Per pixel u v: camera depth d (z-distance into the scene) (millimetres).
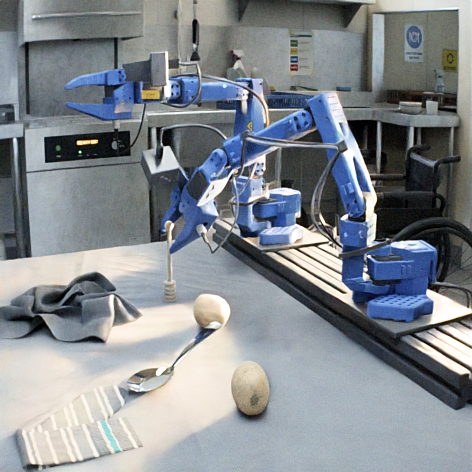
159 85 814
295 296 951
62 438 574
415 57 4987
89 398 656
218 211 4130
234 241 1155
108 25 3298
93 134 3350
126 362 748
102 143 3381
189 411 642
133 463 550
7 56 3707
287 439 592
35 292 888
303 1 4450
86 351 773
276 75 4507
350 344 800
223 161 830
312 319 880
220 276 1058
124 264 1116
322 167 4831
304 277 921
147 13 4033
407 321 739
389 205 3045
